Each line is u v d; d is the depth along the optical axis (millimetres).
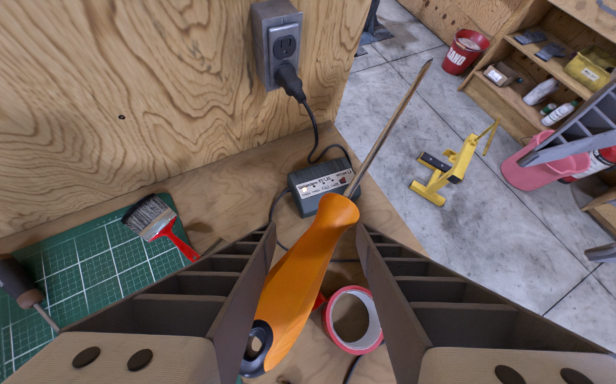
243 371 95
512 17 1840
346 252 450
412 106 1931
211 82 356
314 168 463
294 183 447
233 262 92
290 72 331
